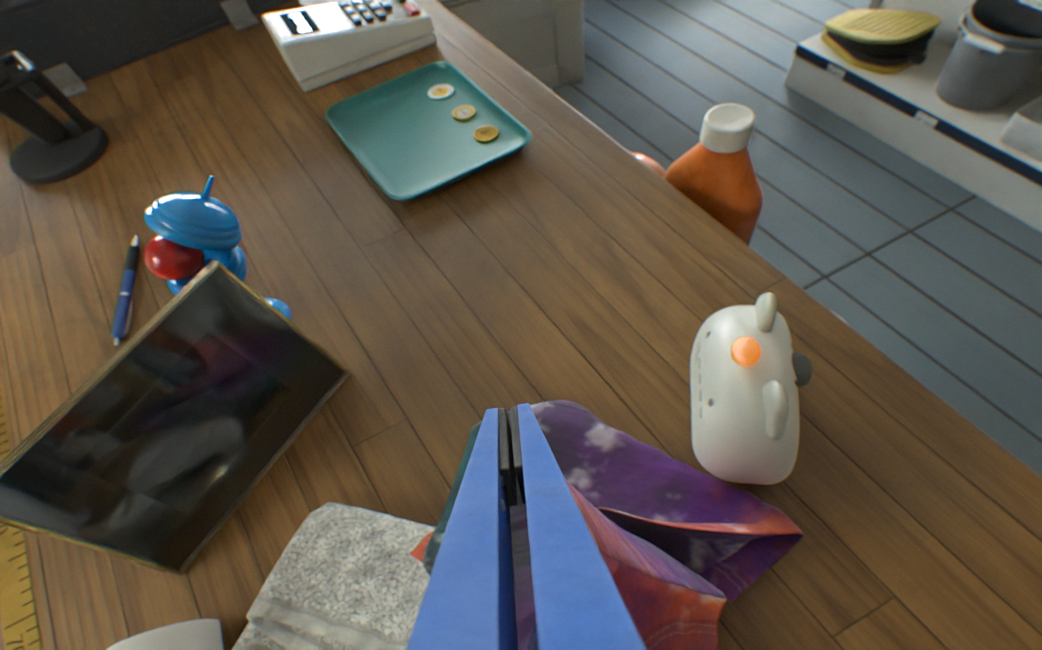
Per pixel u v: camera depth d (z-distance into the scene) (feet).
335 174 1.943
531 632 1.020
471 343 1.526
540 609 0.265
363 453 1.403
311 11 2.168
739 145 1.597
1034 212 4.815
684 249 1.594
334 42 2.095
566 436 1.304
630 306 1.521
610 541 0.723
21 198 2.101
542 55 6.311
